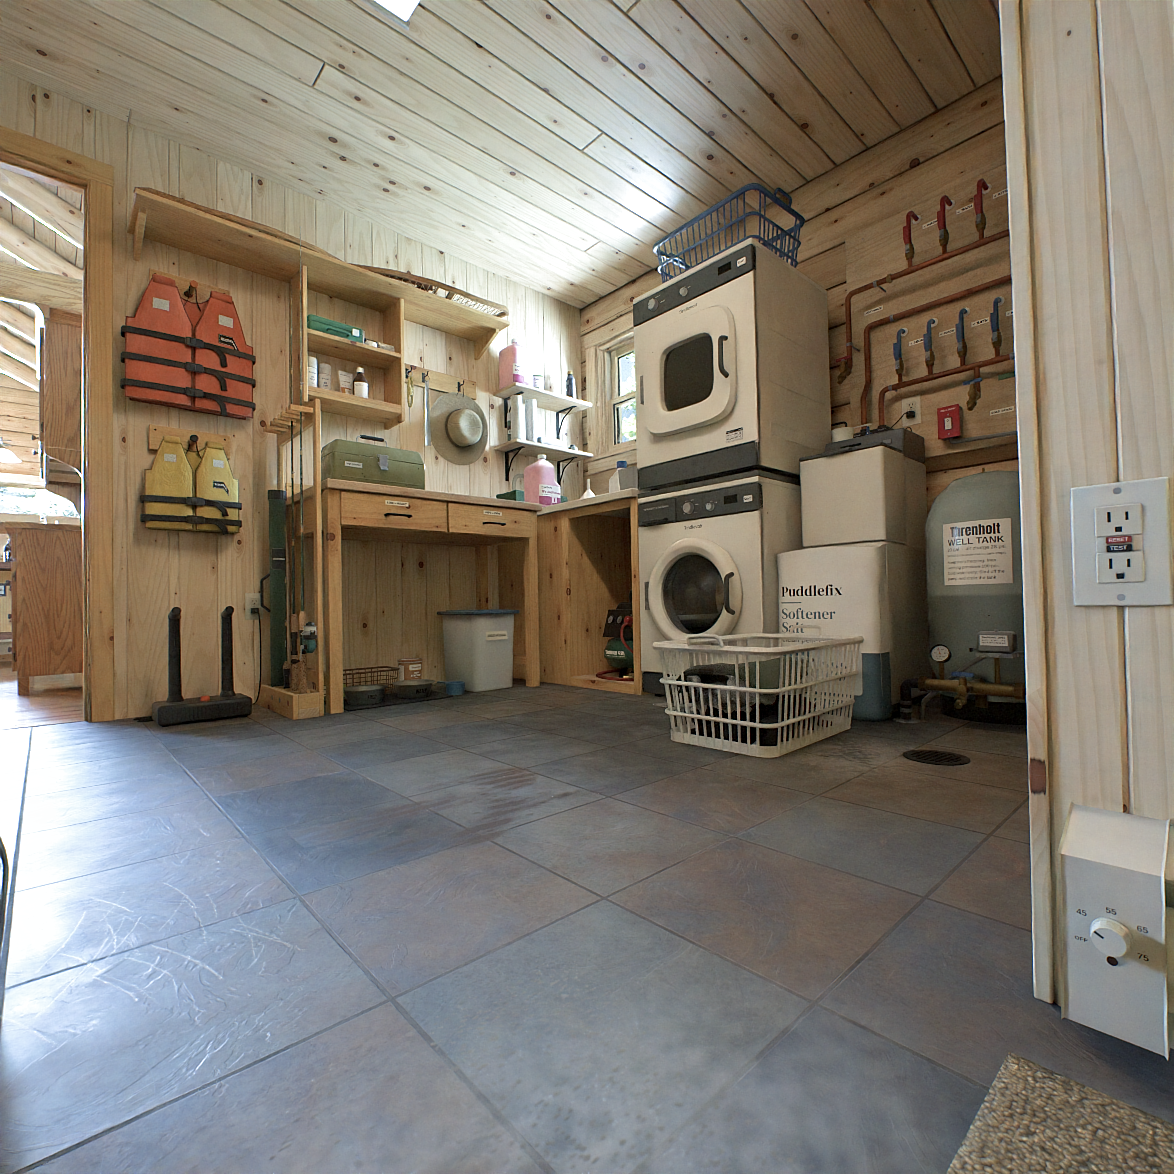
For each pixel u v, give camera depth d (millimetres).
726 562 2214
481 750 1677
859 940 707
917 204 2422
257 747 1763
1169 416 526
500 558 3406
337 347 2732
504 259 3329
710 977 644
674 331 2393
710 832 1050
